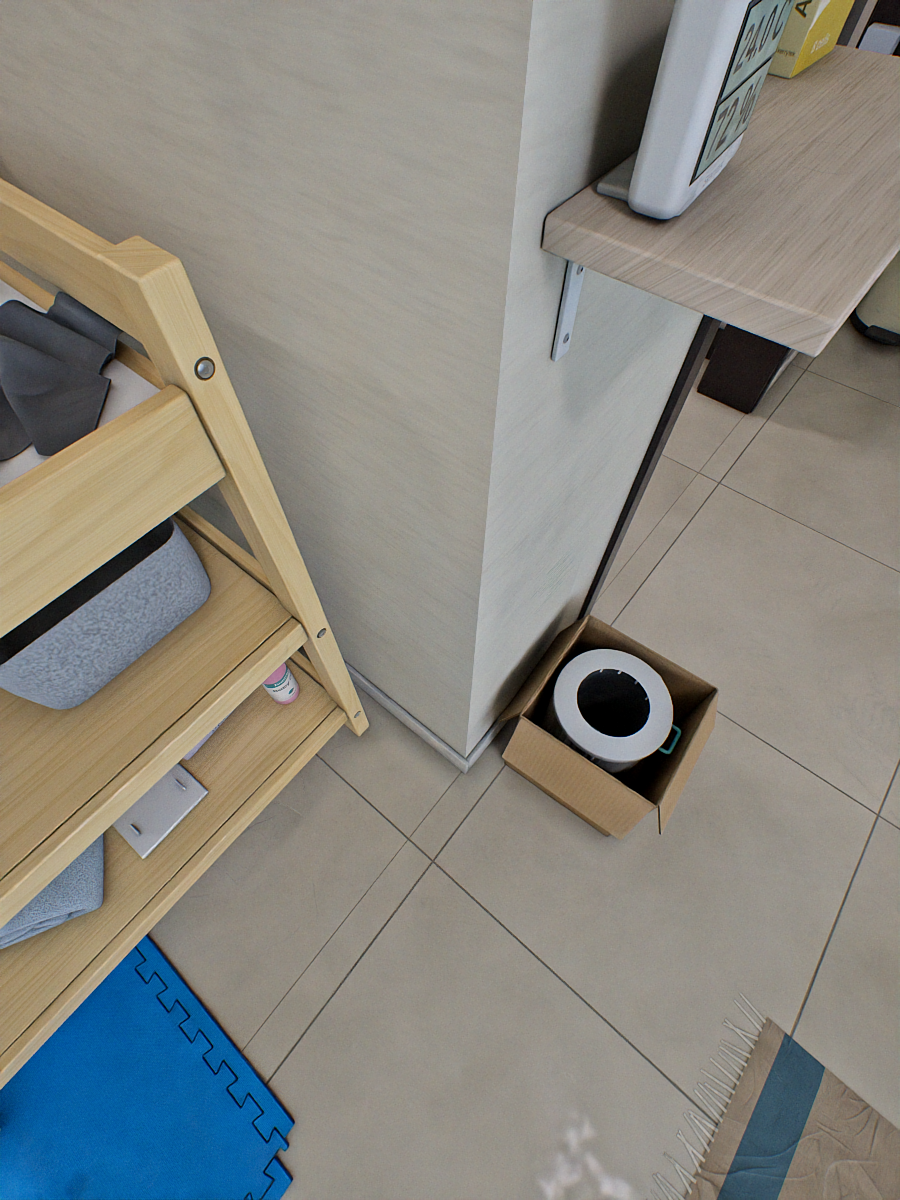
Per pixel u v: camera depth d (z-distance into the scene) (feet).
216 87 1.012
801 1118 2.718
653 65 0.879
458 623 1.994
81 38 1.164
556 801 3.486
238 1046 2.883
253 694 3.278
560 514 1.954
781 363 4.885
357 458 1.632
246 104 0.993
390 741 3.691
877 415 5.263
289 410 1.707
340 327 1.254
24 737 2.052
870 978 3.015
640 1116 2.735
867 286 0.760
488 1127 2.717
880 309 5.662
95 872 2.705
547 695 3.562
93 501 1.269
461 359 1.074
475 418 1.165
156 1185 2.605
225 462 1.490
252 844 3.373
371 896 3.225
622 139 0.925
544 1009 2.949
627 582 4.325
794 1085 2.779
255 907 3.202
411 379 1.216
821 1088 2.774
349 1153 2.675
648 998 2.971
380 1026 2.918
